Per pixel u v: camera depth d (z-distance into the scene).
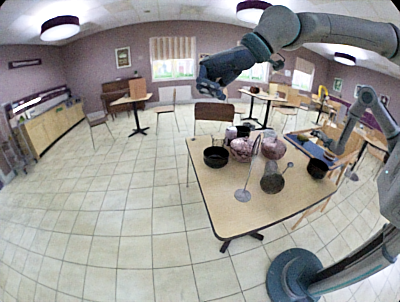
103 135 2.787
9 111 1.168
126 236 1.026
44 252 0.655
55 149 2.328
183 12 2.654
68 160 1.963
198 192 1.493
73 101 3.302
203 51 3.958
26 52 1.229
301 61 4.523
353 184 1.381
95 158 2.022
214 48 3.946
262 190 0.538
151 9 2.249
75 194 1.350
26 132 1.581
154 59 3.843
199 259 0.903
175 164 1.906
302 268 0.631
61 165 1.831
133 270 0.786
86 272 0.673
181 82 4.443
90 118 4.128
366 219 0.860
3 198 0.907
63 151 2.239
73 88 3.534
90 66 3.345
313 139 2.643
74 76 3.321
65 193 1.337
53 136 2.480
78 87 3.584
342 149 0.510
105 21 2.239
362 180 1.412
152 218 1.208
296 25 0.128
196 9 2.524
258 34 0.172
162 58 3.880
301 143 0.845
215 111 1.472
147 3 1.906
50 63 2.291
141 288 0.679
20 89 1.436
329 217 1.054
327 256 0.728
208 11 2.600
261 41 0.172
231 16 2.830
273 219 0.421
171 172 1.768
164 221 1.189
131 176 1.689
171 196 1.443
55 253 0.701
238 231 0.397
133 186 1.545
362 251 0.280
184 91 4.564
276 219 0.419
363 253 0.264
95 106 4.155
